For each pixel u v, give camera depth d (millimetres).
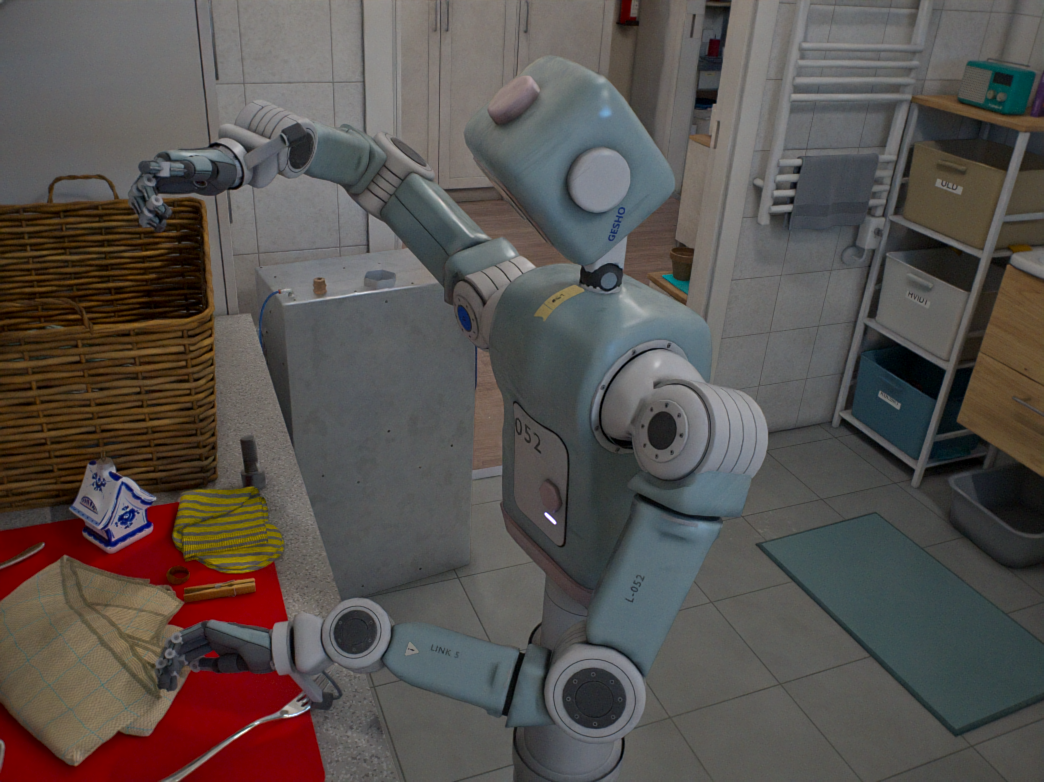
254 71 1960
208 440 1080
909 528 2649
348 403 1985
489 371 3424
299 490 1113
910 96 2550
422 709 1947
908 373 3160
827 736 1937
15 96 1302
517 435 860
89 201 1345
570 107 630
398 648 726
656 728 1934
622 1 5679
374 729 793
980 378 2466
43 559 964
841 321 3000
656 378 701
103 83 1338
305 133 745
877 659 2147
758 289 2797
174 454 1070
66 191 1388
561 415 756
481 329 877
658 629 688
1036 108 2411
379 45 2021
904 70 2547
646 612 688
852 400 3206
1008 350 2369
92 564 962
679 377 713
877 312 2933
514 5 4951
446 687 715
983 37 2672
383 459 2101
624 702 689
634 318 729
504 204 5442
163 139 1406
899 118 2590
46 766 733
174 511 1054
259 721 773
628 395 705
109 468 962
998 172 2414
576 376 726
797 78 2384
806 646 2183
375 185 975
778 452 3001
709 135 4589
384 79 2060
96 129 1364
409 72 4914
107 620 812
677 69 5485
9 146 1329
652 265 4602
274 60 1965
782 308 2872
